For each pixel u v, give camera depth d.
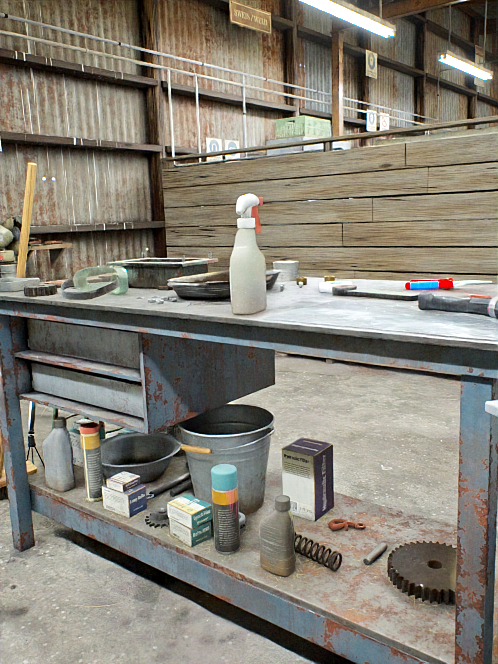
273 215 4.375
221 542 1.530
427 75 8.762
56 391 1.887
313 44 6.788
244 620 1.624
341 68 6.730
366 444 2.807
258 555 1.527
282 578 1.427
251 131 6.089
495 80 11.429
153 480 1.986
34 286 1.701
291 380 3.929
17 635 1.602
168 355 1.603
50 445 1.913
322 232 4.147
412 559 1.432
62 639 1.579
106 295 1.647
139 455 2.142
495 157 3.387
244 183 4.488
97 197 4.701
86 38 4.523
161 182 5.042
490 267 3.500
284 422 3.144
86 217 4.658
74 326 1.773
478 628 1.041
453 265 3.630
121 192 4.875
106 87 4.690
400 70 8.331
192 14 5.337
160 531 1.662
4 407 1.916
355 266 4.034
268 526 1.428
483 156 3.425
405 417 3.151
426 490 2.329
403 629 1.241
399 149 3.718
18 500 1.975
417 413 3.206
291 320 1.144
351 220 3.997
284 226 4.331
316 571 1.450
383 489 2.350
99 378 1.740
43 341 1.886
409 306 1.256
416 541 1.510
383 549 1.510
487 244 3.490
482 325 1.027
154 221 4.980
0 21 4.017
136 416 1.682
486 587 1.024
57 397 1.894
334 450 2.750
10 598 1.760
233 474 1.508
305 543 1.500
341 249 4.078
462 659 1.069
